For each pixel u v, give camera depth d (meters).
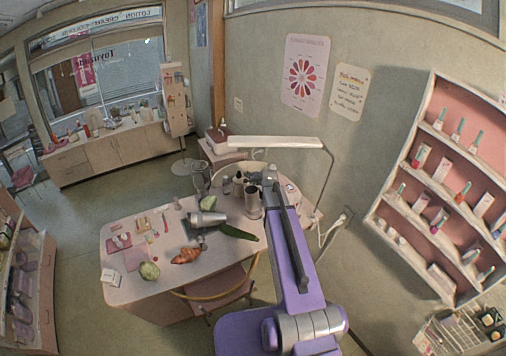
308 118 0.932
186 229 1.008
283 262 0.433
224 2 1.192
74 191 2.032
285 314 0.327
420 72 0.398
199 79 2.302
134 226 0.912
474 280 0.258
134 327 0.981
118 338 0.875
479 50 0.190
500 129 0.205
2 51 0.756
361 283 0.853
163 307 0.815
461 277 0.343
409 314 0.561
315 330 0.286
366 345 0.838
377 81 0.551
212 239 0.894
